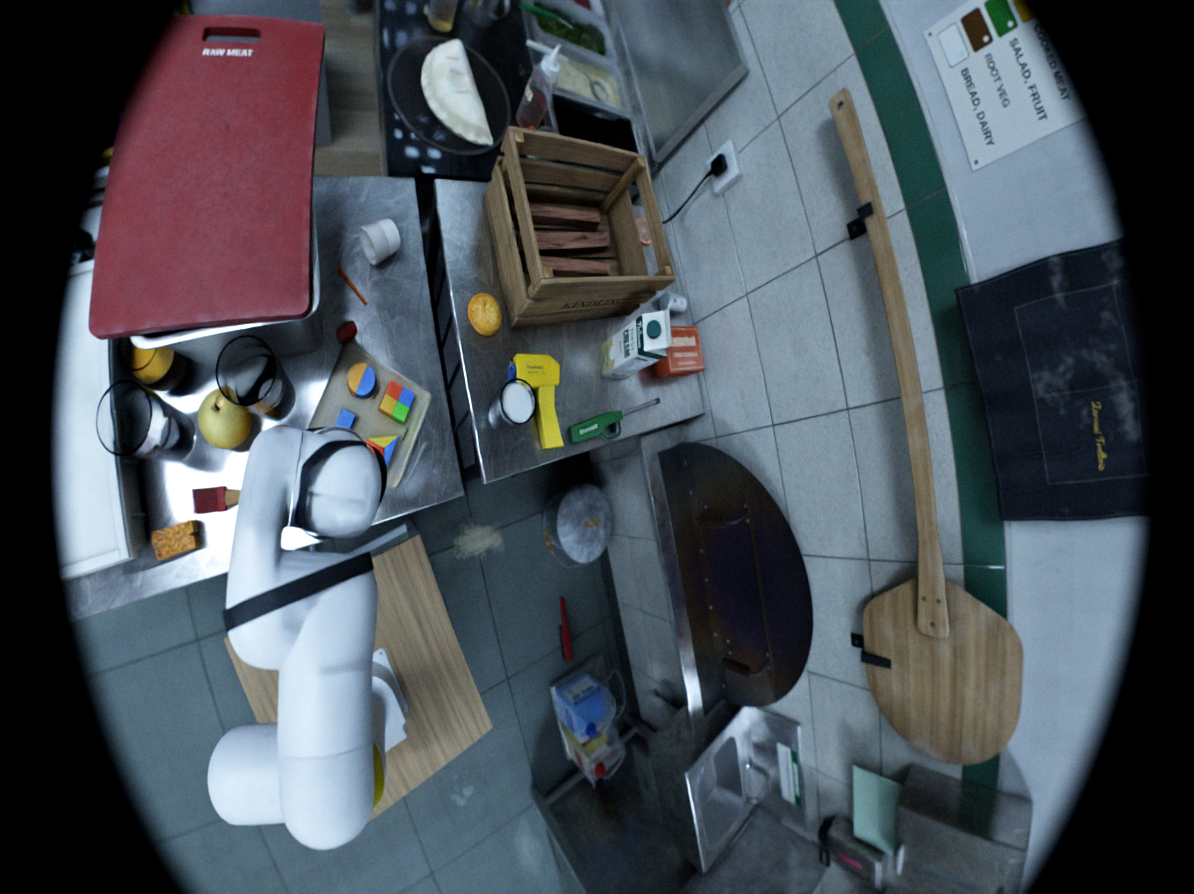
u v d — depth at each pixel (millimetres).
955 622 545
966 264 500
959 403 549
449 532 1452
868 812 739
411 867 1179
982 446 524
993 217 449
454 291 690
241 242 359
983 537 537
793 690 965
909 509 654
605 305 805
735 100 806
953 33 414
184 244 317
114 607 346
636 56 996
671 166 1025
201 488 442
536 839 1487
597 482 1735
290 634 223
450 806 1306
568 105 959
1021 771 474
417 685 685
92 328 248
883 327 646
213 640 929
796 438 857
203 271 332
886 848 695
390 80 662
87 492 300
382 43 655
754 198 829
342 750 224
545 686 1611
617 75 1037
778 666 932
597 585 1826
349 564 271
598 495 1555
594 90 1004
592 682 1573
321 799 202
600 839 1240
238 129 354
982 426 520
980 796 522
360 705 249
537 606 1634
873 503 718
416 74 697
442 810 1286
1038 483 415
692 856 985
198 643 898
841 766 848
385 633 664
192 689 863
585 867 1142
